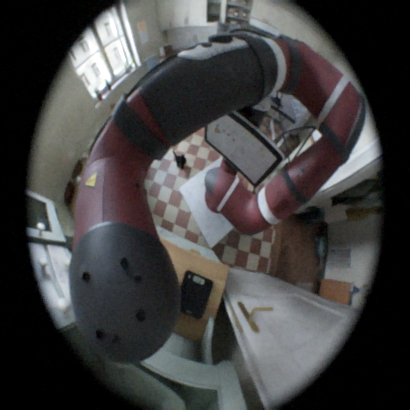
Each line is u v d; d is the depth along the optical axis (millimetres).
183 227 1412
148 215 82
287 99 1110
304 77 75
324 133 88
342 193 538
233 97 94
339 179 428
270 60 67
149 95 68
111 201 53
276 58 68
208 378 90
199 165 1656
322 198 711
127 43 694
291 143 1965
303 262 1280
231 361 295
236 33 57
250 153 255
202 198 736
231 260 1320
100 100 818
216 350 368
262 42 57
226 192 346
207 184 387
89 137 879
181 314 434
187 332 403
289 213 210
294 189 170
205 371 106
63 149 486
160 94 70
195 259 519
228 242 1380
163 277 51
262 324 272
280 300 497
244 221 335
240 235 1408
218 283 489
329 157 90
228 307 435
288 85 99
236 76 76
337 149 72
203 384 76
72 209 645
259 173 275
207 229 685
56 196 480
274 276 1246
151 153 105
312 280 1169
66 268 107
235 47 60
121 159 76
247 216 325
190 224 1426
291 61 68
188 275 478
